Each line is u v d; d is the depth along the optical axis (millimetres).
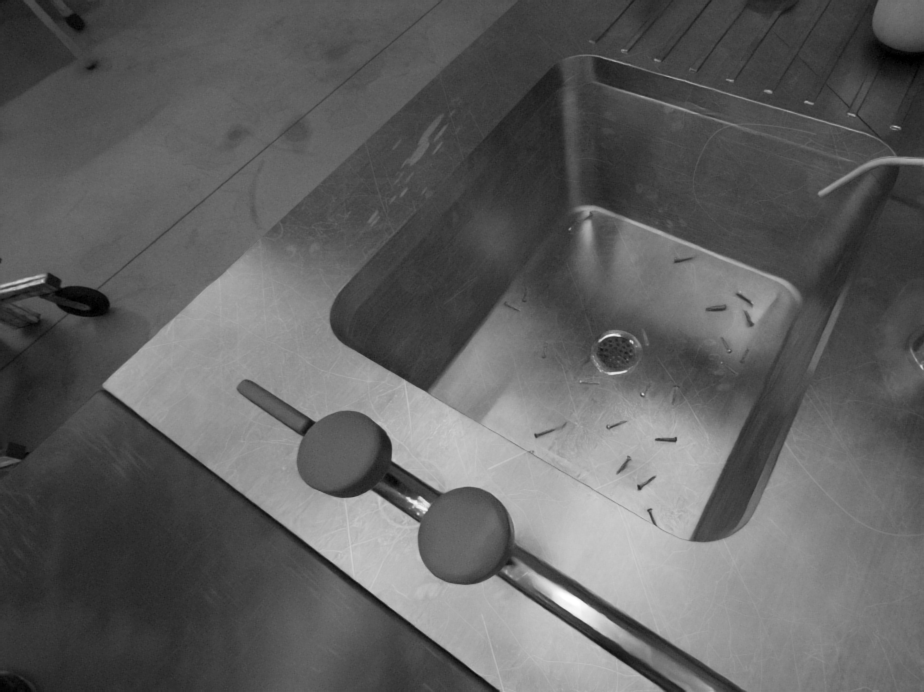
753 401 615
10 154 2013
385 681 295
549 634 301
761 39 555
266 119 2007
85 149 1996
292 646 307
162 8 2475
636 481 579
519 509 336
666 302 690
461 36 2187
